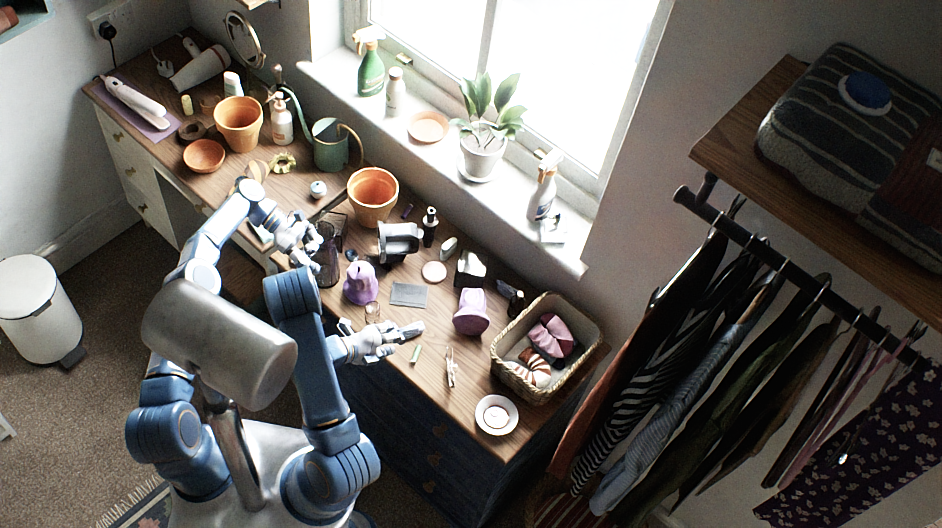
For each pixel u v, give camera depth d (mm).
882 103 1043
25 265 2539
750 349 1481
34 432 2603
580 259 2033
